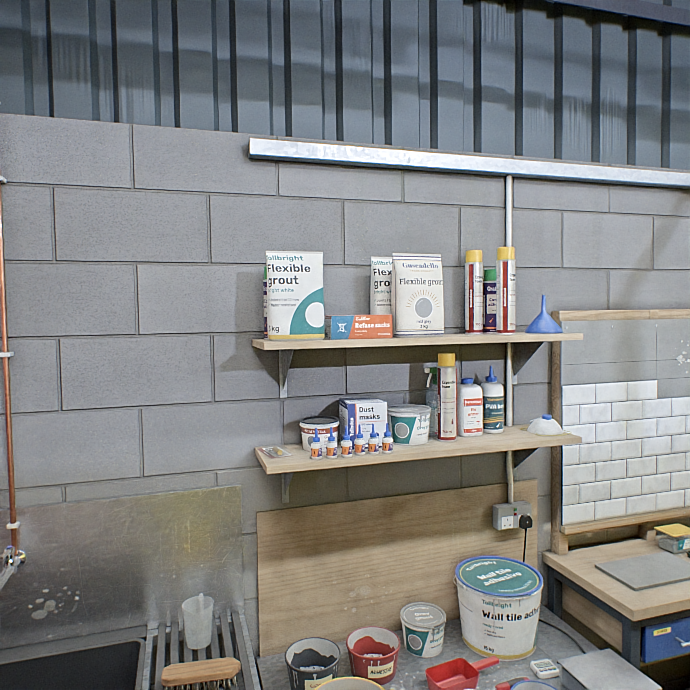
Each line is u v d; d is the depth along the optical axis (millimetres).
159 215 1712
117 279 1684
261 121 2007
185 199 1732
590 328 2134
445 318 2017
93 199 1655
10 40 1763
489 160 1985
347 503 1921
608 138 2461
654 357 2232
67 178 1632
